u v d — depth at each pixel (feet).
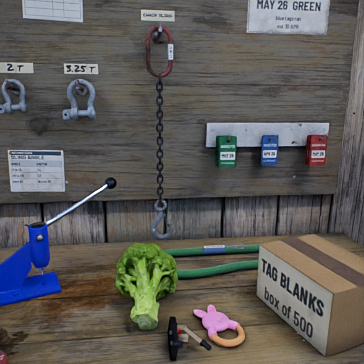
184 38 3.274
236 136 3.511
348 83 3.584
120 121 3.380
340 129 3.693
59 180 3.436
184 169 3.577
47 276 2.973
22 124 3.271
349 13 3.416
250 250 3.466
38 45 3.128
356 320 2.169
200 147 3.544
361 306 2.156
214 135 3.479
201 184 3.640
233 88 3.444
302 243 2.680
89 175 3.466
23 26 3.077
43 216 3.877
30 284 2.850
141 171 3.524
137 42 3.229
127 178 3.523
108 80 3.276
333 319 2.080
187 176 3.599
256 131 3.525
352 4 3.399
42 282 2.892
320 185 3.819
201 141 3.530
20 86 3.049
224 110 3.485
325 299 2.093
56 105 3.269
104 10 3.129
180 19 3.229
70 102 3.142
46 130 3.311
